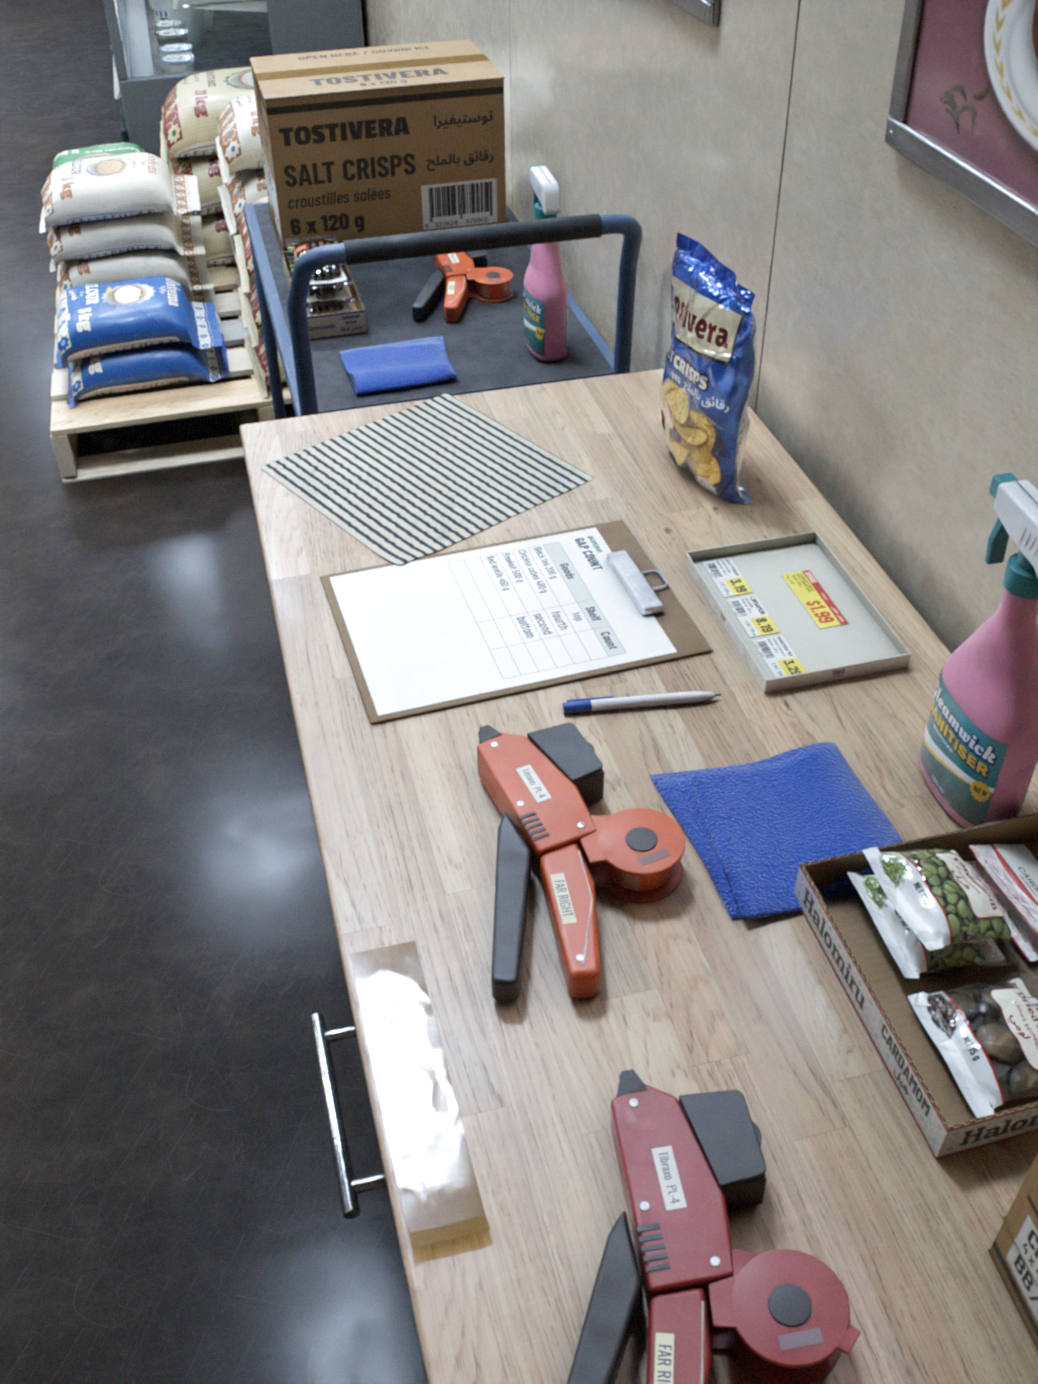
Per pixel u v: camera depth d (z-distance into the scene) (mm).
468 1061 870
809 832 1012
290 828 2244
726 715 1132
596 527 1351
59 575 2825
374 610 1246
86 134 5186
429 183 2273
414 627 1225
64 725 2451
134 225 3254
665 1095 807
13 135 5203
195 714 2472
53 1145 1784
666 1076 859
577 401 1566
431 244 1659
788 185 1398
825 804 1027
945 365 1160
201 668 2577
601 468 1447
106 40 6349
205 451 3191
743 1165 766
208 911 2105
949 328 1143
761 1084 854
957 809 1020
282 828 2245
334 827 1035
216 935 2067
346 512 1382
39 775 2348
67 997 1976
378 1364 1558
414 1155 817
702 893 980
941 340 1159
